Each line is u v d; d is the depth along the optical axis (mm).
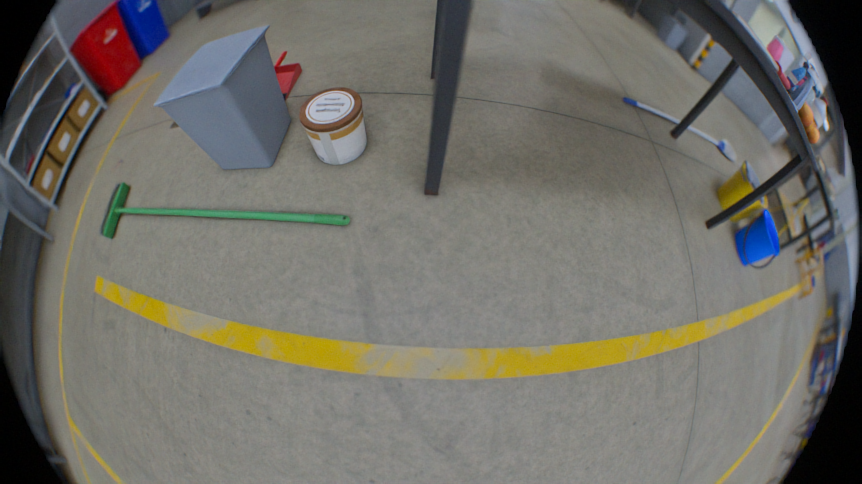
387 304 671
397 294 681
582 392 593
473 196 791
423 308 671
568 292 697
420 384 602
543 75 1058
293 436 526
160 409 478
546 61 1115
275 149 800
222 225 725
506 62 1072
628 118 1011
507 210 780
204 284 654
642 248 758
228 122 568
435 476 509
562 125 934
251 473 460
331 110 676
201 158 821
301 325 638
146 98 1027
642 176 877
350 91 707
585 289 701
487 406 584
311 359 608
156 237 695
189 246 693
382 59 1033
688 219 822
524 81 1023
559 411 575
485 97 959
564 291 698
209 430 492
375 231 739
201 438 475
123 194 719
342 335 636
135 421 425
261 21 1277
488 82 998
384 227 745
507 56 1096
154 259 665
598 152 898
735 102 1667
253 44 504
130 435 388
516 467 516
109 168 815
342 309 660
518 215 776
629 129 979
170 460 405
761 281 727
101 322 537
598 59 1214
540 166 848
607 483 465
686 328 651
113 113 1023
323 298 667
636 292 701
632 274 722
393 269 704
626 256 744
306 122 659
